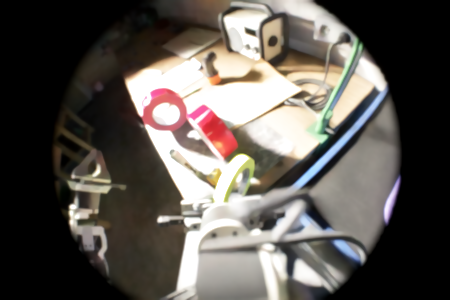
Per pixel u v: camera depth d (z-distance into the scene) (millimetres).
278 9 515
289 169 362
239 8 565
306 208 80
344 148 297
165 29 1259
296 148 382
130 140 2020
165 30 1238
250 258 93
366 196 244
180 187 417
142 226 1359
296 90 455
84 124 2256
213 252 102
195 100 583
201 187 399
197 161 442
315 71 497
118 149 2004
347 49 380
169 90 445
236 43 612
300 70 518
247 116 469
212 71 557
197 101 577
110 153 2017
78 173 304
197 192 395
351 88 424
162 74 768
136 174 1689
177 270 1100
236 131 458
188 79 669
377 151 273
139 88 777
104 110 2736
